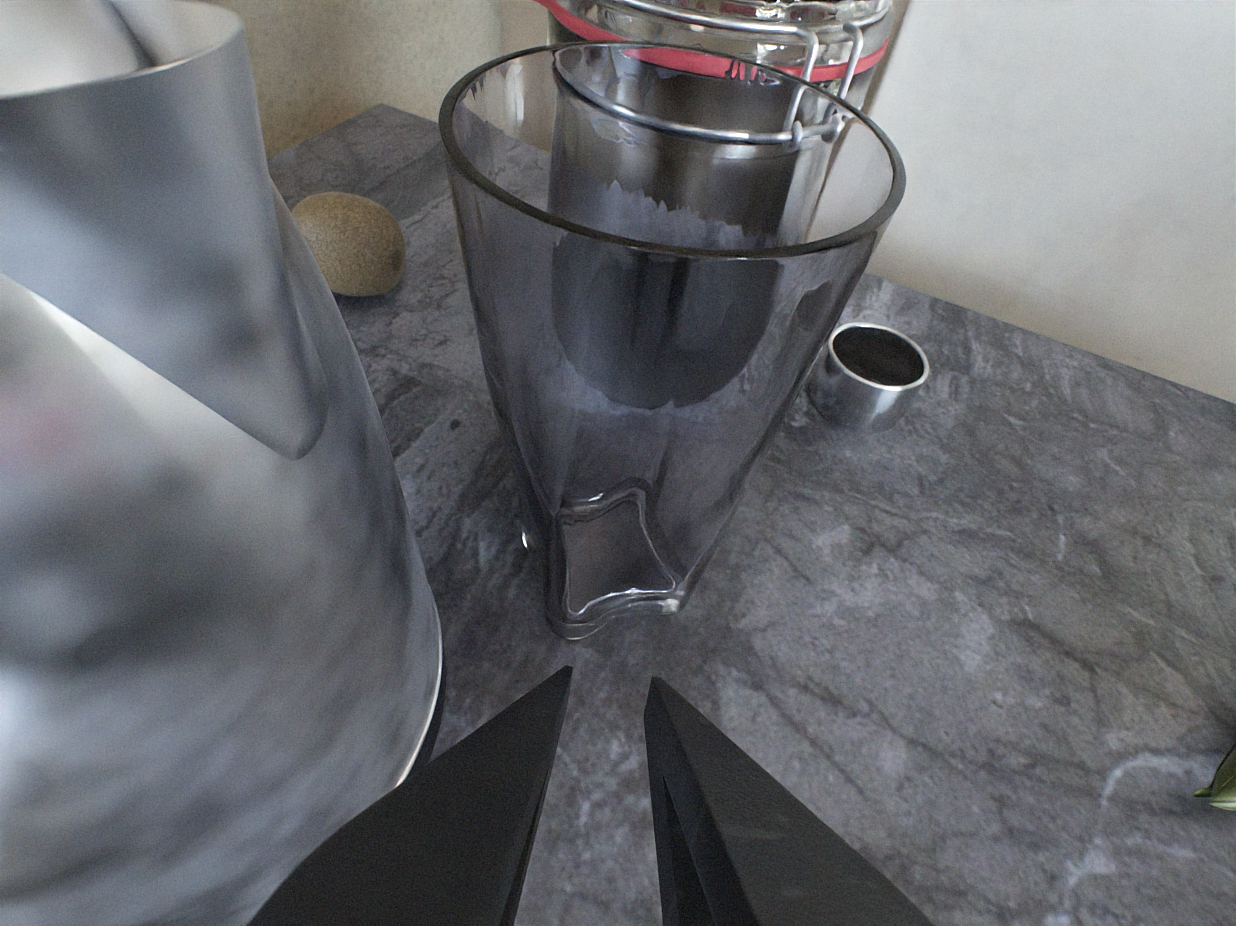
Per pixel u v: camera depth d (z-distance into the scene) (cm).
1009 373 33.0
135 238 6.0
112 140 5.3
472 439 26.8
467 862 6.5
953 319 35.6
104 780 8.1
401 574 13.7
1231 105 33.7
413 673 15.5
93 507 6.5
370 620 12.2
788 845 7.5
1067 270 42.4
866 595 23.9
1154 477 29.3
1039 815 19.6
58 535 6.3
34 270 5.7
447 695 20.2
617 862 17.8
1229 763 19.6
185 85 5.3
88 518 6.5
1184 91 34.2
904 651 22.6
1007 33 36.0
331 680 11.4
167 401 7.0
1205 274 39.0
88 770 7.8
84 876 9.2
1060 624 23.9
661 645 21.9
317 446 9.5
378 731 14.2
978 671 22.4
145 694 7.9
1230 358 41.2
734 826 7.8
